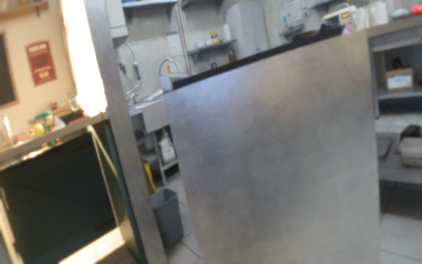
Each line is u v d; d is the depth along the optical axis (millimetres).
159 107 1591
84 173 1839
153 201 1904
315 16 3638
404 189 1428
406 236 1098
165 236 1711
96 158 1899
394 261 1007
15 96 2383
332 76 659
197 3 3931
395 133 1614
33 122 2493
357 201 720
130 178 1434
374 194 715
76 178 1800
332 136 687
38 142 1114
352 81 660
